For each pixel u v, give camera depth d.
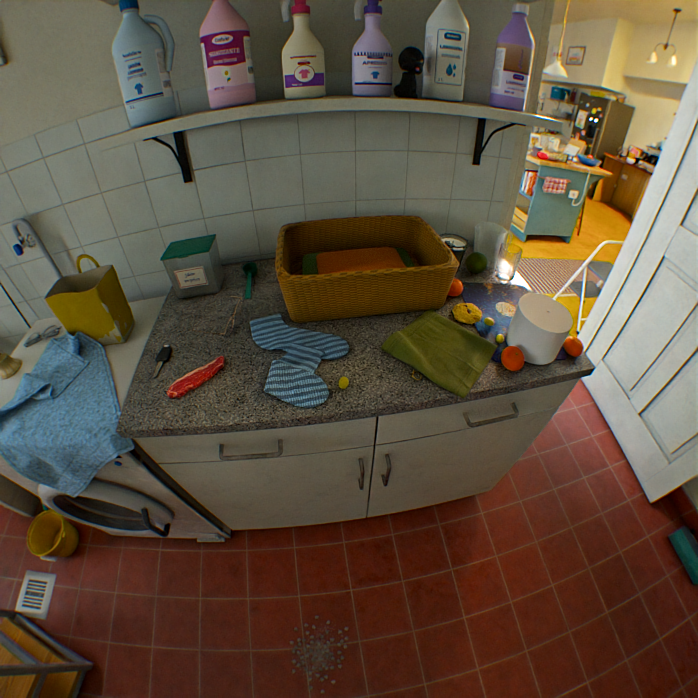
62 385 0.645
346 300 0.711
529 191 2.789
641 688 0.610
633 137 3.760
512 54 0.517
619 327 1.380
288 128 0.722
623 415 1.357
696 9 1.776
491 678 0.744
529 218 2.857
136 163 0.694
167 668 0.754
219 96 0.526
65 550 0.962
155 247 0.880
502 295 0.820
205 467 0.701
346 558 1.112
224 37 0.442
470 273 0.903
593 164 2.533
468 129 0.771
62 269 0.842
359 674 0.791
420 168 0.847
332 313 0.735
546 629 0.838
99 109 0.572
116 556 1.033
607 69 3.289
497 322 0.739
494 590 0.978
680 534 0.944
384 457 0.773
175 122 0.487
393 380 0.624
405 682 0.765
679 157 0.878
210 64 0.478
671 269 1.026
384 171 0.844
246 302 0.811
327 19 0.543
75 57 0.470
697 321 0.913
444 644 0.852
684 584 0.828
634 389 1.295
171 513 0.904
